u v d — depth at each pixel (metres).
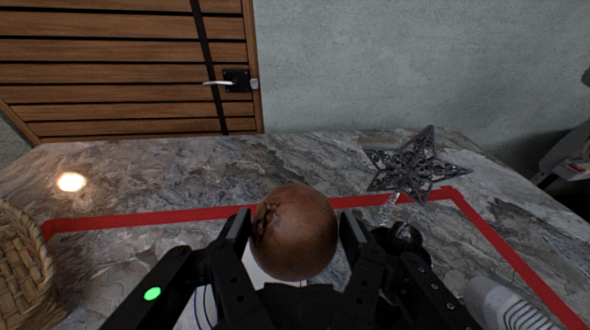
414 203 0.529
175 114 0.935
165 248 0.416
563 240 0.460
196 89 0.874
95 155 0.638
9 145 0.916
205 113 0.948
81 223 0.453
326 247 0.136
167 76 0.828
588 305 0.361
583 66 0.989
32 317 0.273
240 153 0.670
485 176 0.620
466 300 0.134
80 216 0.467
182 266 0.094
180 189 0.540
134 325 0.068
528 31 0.854
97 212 0.477
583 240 0.461
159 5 0.686
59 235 0.430
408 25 0.789
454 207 0.523
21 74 0.767
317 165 0.635
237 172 0.598
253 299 0.075
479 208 0.523
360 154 0.687
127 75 0.810
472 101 1.046
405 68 0.896
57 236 0.428
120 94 0.852
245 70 0.826
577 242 0.457
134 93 0.856
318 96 0.934
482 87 1.000
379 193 0.552
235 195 0.530
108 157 0.632
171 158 0.638
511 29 0.842
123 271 0.380
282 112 0.965
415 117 1.069
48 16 0.672
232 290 0.078
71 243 0.418
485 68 0.938
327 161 0.652
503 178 0.616
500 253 0.430
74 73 0.785
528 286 0.382
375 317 0.208
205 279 0.104
